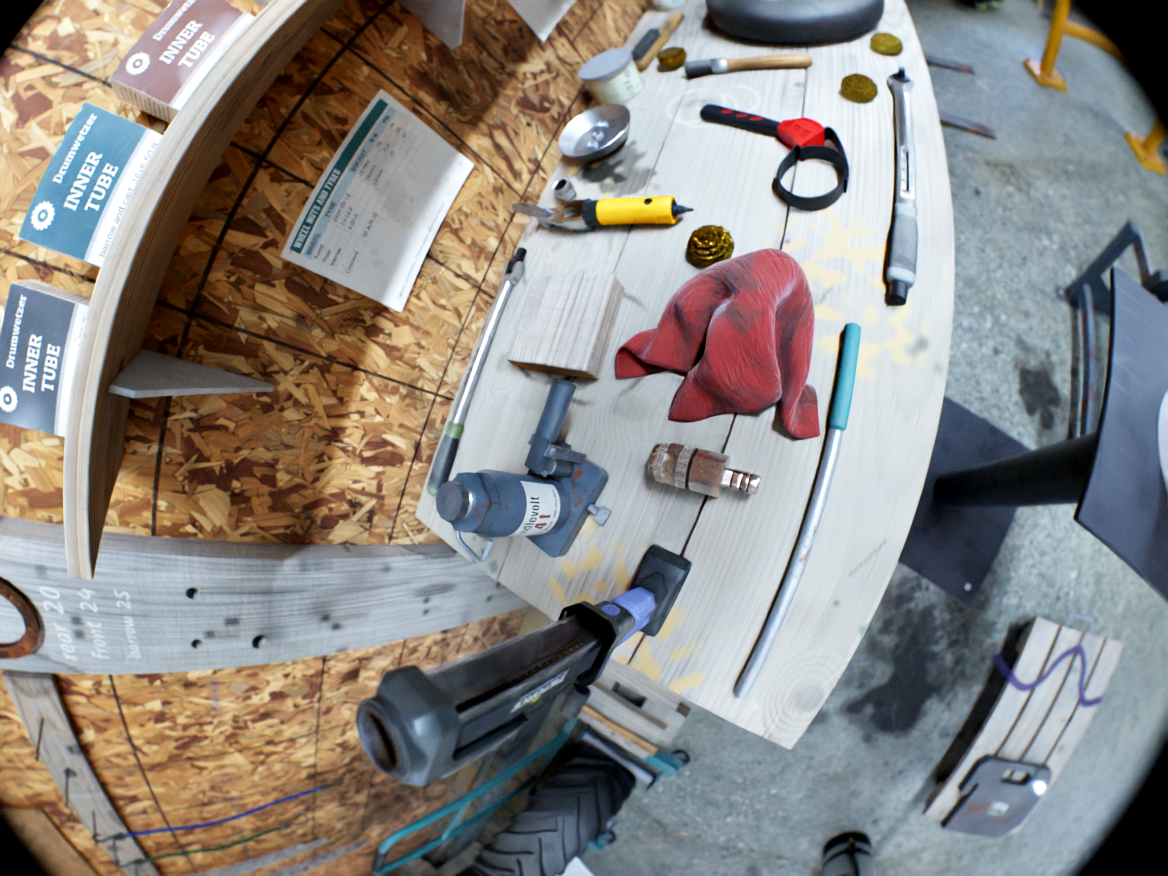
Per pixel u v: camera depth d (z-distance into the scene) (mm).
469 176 525
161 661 274
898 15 259
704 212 449
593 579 446
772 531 349
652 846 964
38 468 163
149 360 231
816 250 361
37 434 159
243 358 365
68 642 162
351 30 274
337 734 627
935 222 275
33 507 157
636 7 608
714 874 798
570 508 457
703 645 361
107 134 103
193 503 347
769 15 344
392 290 499
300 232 365
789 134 363
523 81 511
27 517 149
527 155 593
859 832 596
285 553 449
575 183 590
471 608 801
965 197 763
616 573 432
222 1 113
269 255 348
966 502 614
